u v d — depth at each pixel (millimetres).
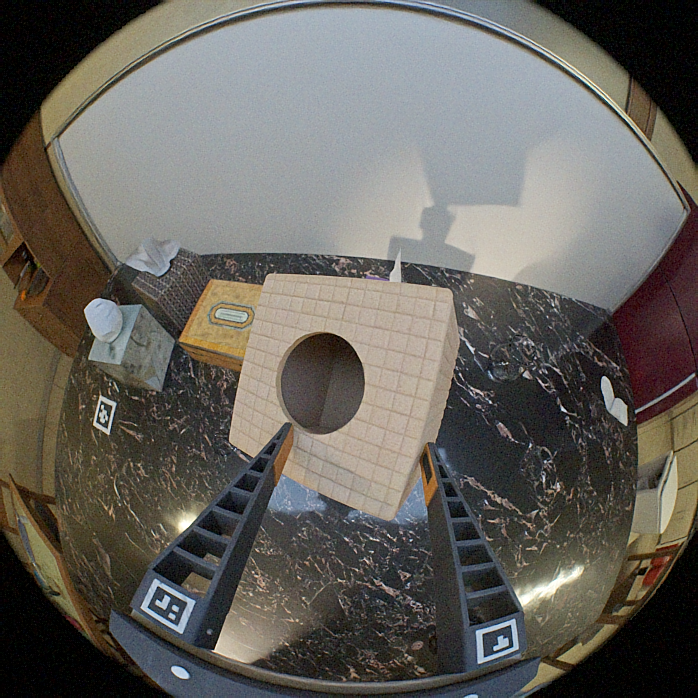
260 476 106
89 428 420
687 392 225
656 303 417
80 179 311
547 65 112
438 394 156
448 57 191
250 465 111
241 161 420
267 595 314
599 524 329
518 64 148
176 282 474
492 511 399
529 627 210
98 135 222
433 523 103
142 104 216
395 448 129
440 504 103
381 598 322
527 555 338
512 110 250
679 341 291
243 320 484
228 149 388
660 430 1075
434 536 96
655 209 219
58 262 564
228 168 431
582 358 558
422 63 216
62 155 187
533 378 529
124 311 401
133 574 264
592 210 366
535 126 260
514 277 648
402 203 507
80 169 281
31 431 768
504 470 437
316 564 357
